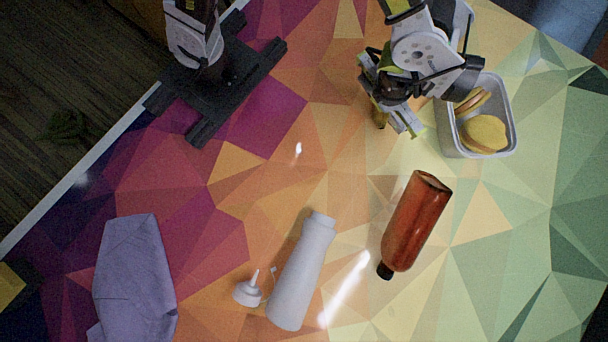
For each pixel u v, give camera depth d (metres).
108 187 0.479
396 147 0.498
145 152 0.493
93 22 1.597
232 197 0.477
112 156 0.491
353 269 0.452
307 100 0.517
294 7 0.562
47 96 1.494
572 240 0.464
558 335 0.432
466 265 0.454
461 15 0.256
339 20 0.556
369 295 0.443
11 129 1.451
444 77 0.267
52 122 1.395
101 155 0.492
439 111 0.492
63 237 0.460
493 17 0.559
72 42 1.567
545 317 0.438
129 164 0.488
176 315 0.423
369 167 0.490
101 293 0.431
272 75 0.528
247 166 0.489
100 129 1.454
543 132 0.506
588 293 0.446
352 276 0.450
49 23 1.594
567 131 0.507
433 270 0.452
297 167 0.489
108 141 0.501
